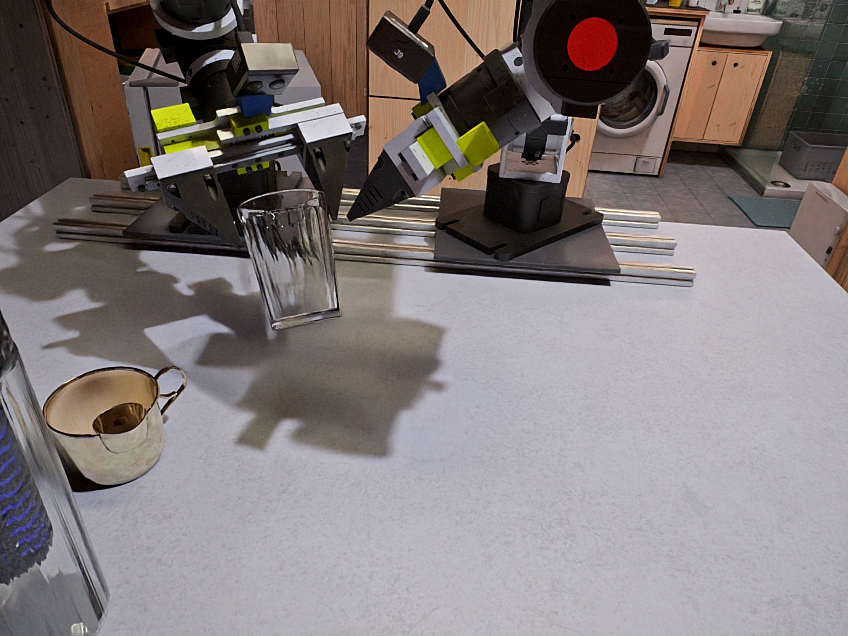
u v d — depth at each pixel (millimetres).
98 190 921
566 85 337
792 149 3768
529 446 521
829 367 643
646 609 402
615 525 457
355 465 492
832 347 675
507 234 787
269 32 3930
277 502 458
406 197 414
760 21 3336
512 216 793
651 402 579
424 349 630
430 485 480
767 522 468
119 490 459
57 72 1909
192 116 494
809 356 658
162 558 413
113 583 396
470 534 443
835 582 427
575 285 760
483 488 480
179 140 495
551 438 531
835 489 500
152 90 1435
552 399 575
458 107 423
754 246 885
